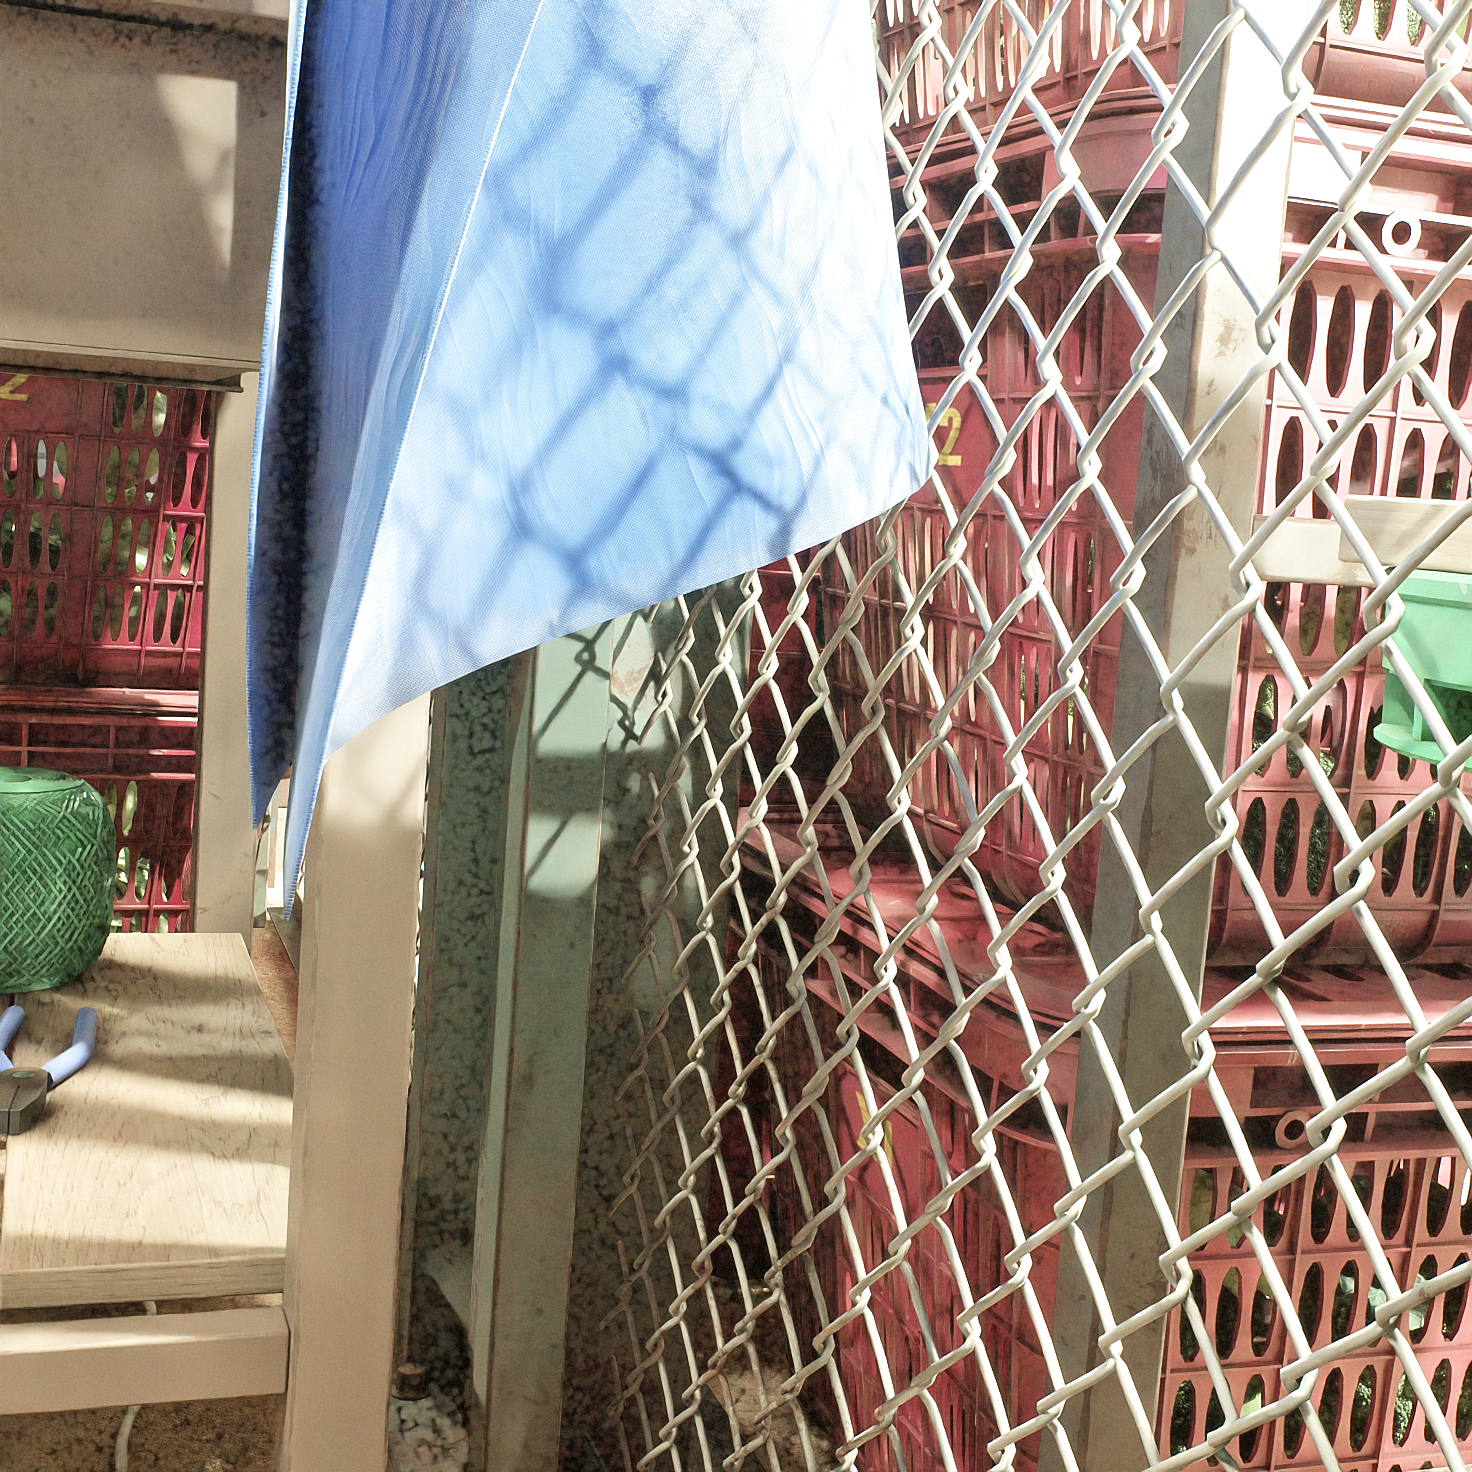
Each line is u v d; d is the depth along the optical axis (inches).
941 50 26.61
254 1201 34.45
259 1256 32.20
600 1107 39.12
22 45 28.67
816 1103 29.90
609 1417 40.14
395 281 16.75
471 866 42.94
